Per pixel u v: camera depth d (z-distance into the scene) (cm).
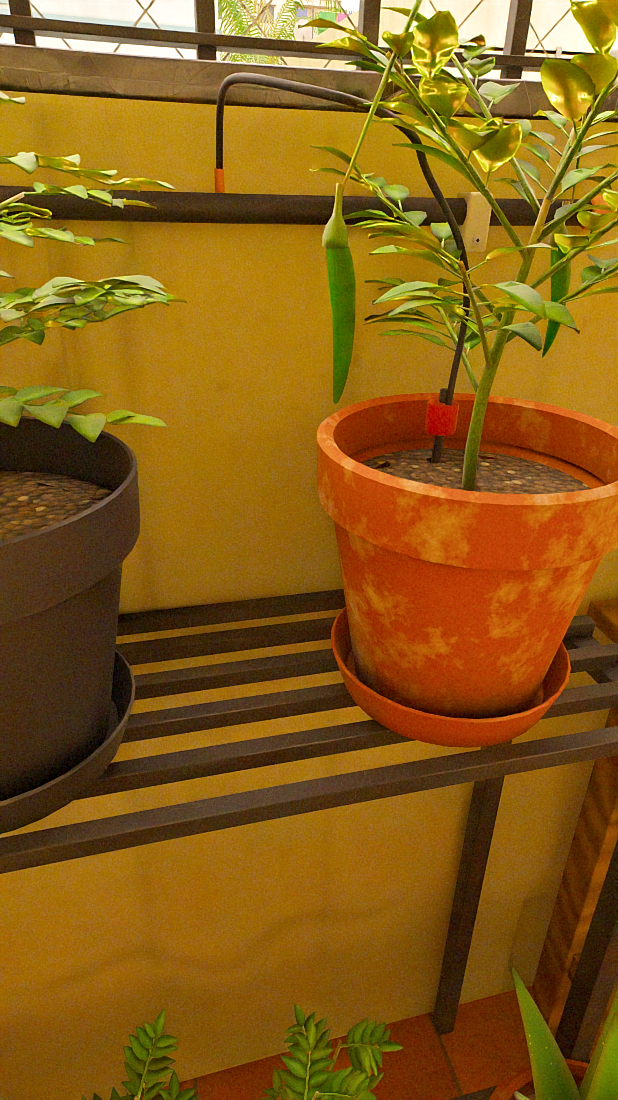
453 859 77.3
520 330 29.6
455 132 27.7
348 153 41.9
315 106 40.4
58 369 43.4
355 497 34.0
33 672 30.6
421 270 46.2
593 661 48.5
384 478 32.4
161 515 49.6
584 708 44.7
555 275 41.5
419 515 31.9
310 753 40.5
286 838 68.8
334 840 70.8
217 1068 84.2
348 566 38.8
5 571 26.5
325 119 40.8
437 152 30.9
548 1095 43.6
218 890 69.8
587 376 53.1
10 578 26.7
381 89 26.6
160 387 45.4
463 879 75.9
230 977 76.8
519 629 35.7
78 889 64.7
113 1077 79.6
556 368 52.1
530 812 76.8
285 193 42.0
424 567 34.0
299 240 43.4
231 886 70.0
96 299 34.6
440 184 44.0
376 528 33.6
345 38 27.7
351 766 66.4
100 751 35.4
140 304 22.4
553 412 43.0
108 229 40.6
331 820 69.3
